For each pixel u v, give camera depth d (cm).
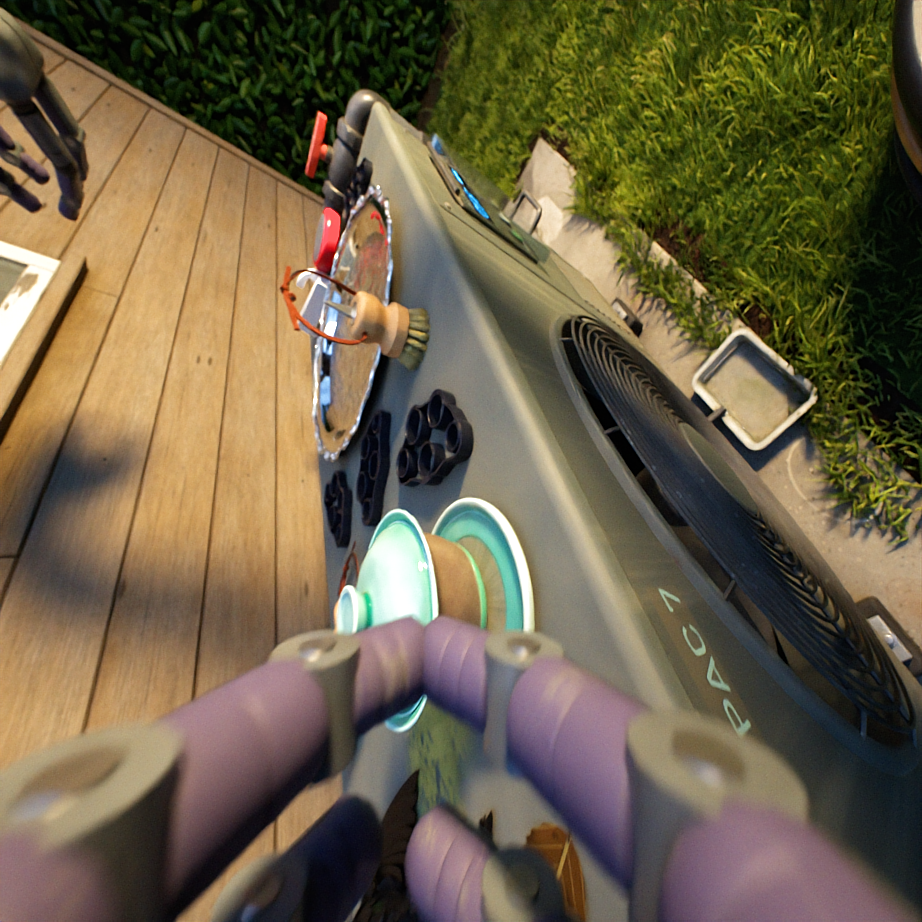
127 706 51.6
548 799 6.2
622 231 94.9
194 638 60.1
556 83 128.8
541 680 7.1
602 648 17.1
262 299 118.9
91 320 81.0
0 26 35.6
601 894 15.9
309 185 233.6
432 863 9.0
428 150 63.5
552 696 6.7
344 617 19.4
